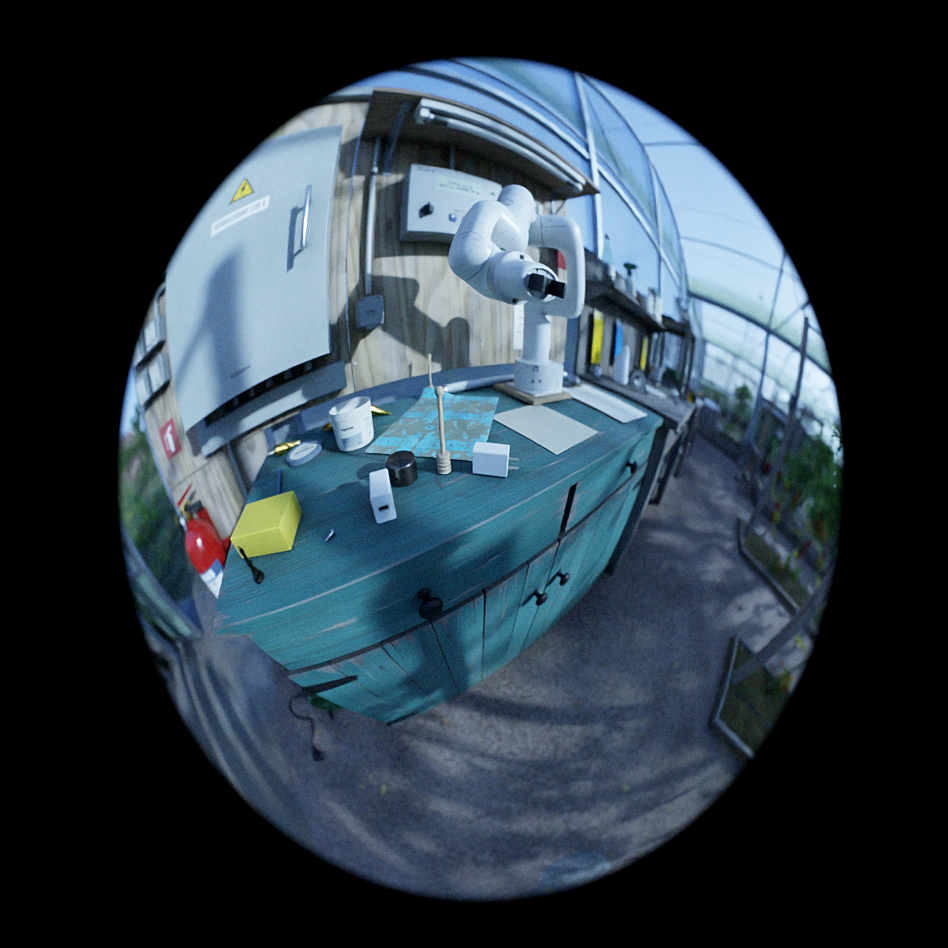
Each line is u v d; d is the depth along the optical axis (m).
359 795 0.273
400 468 0.295
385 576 0.212
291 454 0.377
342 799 0.225
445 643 0.379
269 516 0.197
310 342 0.317
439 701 0.595
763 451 1.839
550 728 0.585
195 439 0.241
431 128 0.167
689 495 1.706
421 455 0.372
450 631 0.365
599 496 0.493
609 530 0.706
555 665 0.812
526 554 0.390
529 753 0.508
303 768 0.259
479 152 0.296
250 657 0.544
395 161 0.239
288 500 0.223
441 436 0.311
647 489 0.862
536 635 0.782
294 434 0.528
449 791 0.377
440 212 0.360
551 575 0.520
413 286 0.506
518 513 0.294
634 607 0.970
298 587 0.172
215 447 0.289
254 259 0.142
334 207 0.249
